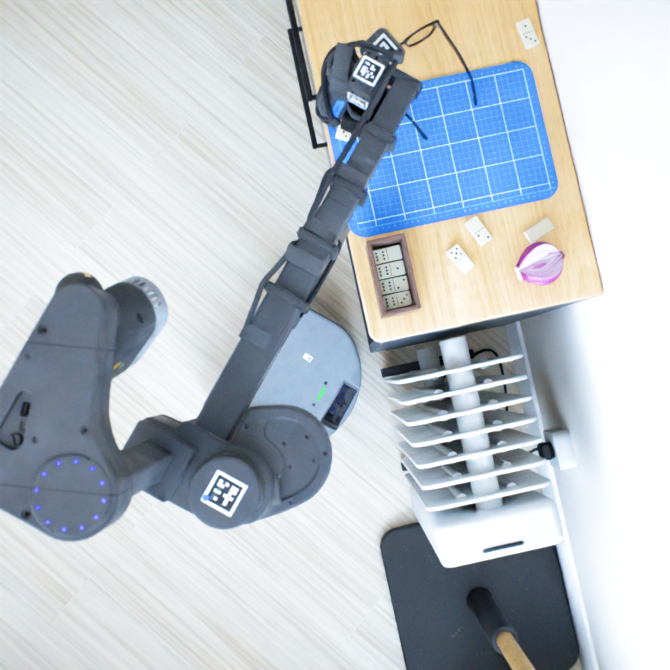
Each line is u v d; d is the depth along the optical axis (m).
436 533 1.423
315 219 0.973
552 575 1.992
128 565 2.017
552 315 1.646
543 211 1.318
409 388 2.049
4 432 0.642
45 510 0.633
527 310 1.312
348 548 2.025
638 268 1.155
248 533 2.024
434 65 1.330
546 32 1.325
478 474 1.439
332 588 2.019
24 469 0.636
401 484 2.035
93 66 2.087
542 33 1.335
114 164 2.073
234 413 0.959
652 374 1.187
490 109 1.324
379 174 1.316
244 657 2.007
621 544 1.513
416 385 2.049
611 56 1.092
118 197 2.068
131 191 2.070
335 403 1.938
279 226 2.068
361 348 2.053
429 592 1.986
